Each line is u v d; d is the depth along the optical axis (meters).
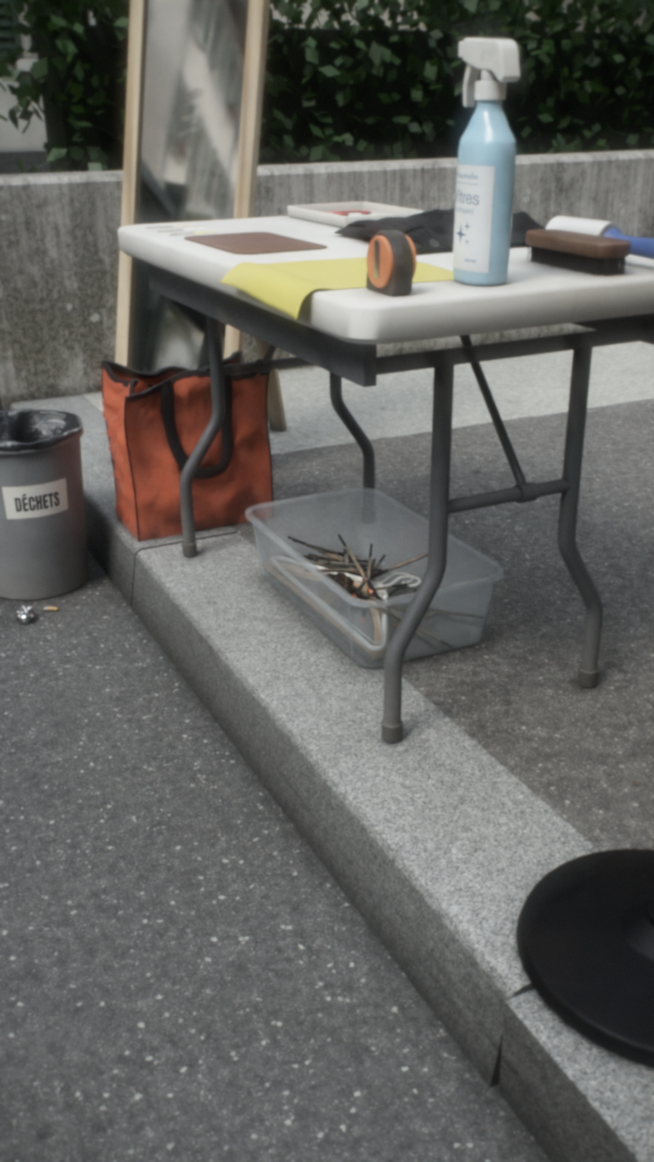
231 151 2.362
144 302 2.570
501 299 1.220
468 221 1.236
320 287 1.239
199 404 2.160
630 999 1.037
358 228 1.696
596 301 1.279
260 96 2.302
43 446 2.104
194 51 2.374
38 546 2.195
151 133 2.477
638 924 1.106
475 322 1.216
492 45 1.162
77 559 2.274
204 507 2.235
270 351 1.997
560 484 1.467
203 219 2.434
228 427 2.193
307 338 1.367
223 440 2.194
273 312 1.363
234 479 2.237
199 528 2.255
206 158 2.402
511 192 1.221
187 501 2.077
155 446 2.146
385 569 1.906
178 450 2.151
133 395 2.072
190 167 2.431
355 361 1.258
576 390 1.420
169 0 2.389
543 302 1.246
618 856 1.235
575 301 1.266
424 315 1.184
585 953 1.091
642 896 1.160
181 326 2.519
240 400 2.187
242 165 2.340
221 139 2.371
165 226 1.901
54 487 2.163
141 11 2.424
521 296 1.230
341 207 2.078
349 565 1.977
